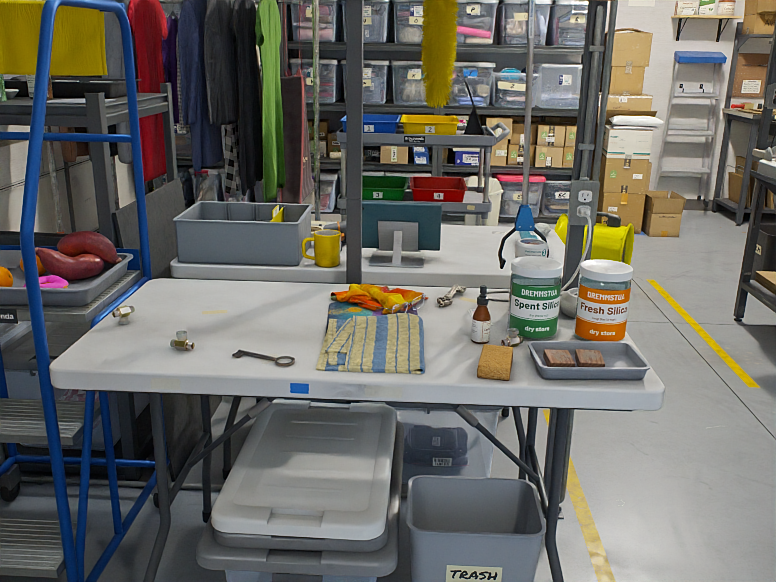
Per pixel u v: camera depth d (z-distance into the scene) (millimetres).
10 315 1740
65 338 2478
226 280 2021
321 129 6218
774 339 3691
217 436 2683
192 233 2148
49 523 1783
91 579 1769
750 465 2559
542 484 1800
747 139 6459
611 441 2699
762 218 6390
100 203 2112
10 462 2259
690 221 6226
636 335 3709
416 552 1599
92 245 1973
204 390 1454
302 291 1943
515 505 1774
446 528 1798
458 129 4273
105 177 2088
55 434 1560
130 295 1943
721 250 5332
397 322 1680
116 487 1893
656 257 5119
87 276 1945
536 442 2682
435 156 5900
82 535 1709
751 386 3164
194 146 3834
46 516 2214
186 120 3746
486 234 2573
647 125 5521
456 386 1426
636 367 1495
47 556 1668
